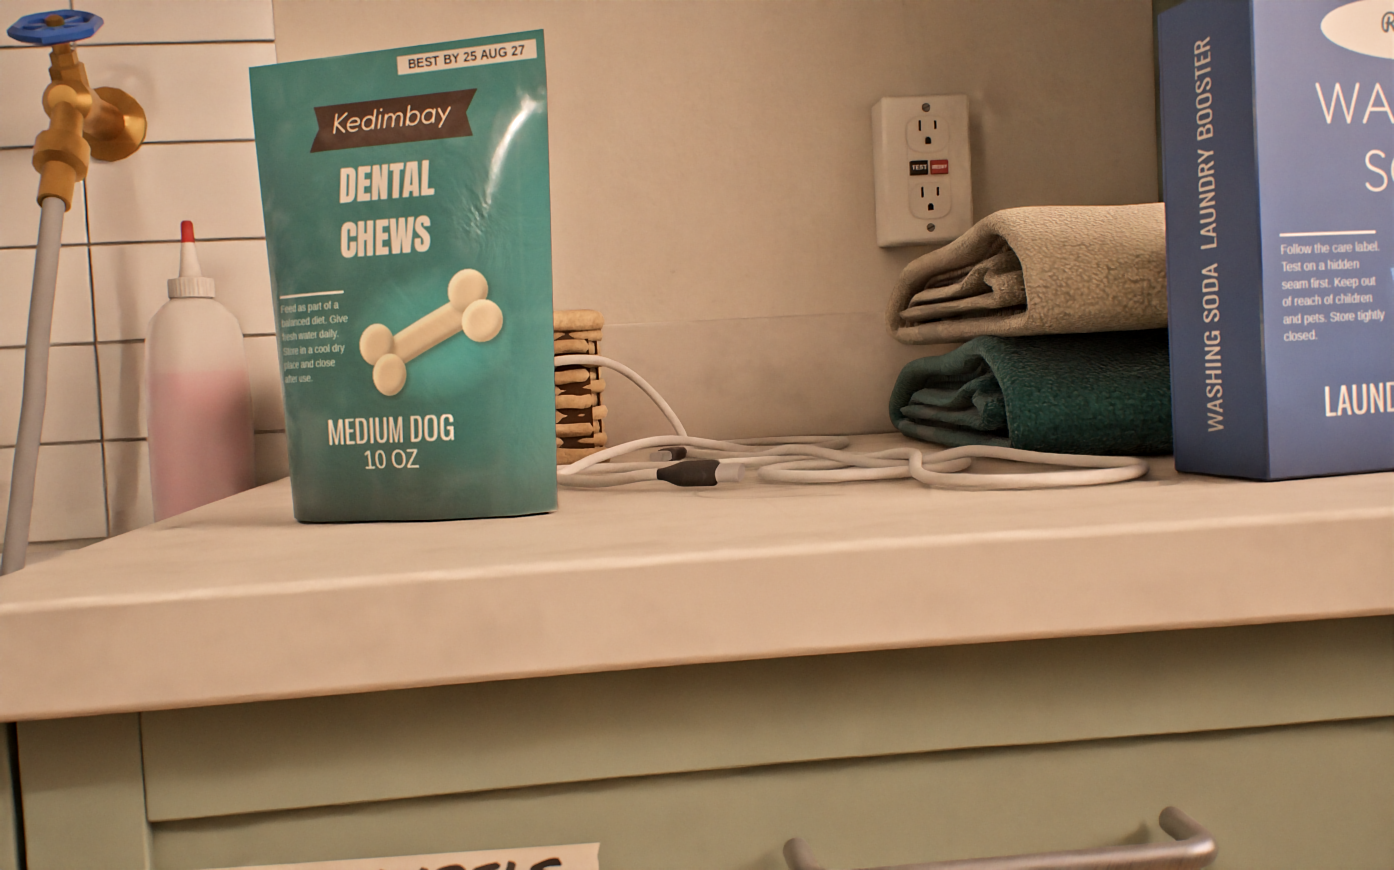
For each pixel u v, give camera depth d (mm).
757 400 1063
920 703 479
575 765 466
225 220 1031
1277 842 500
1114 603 454
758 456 798
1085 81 1105
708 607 439
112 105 1010
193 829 460
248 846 462
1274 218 555
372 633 428
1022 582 450
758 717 473
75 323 1022
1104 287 682
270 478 1040
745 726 472
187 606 422
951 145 1055
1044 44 1101
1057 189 1106
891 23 1087
